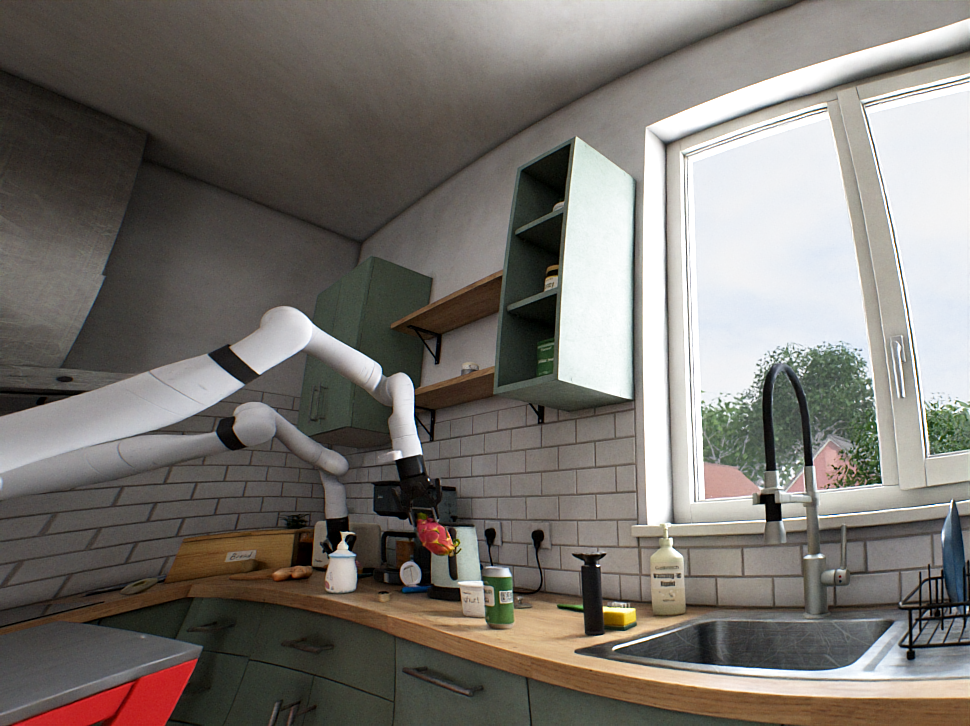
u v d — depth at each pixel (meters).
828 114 1.600
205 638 1.479
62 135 1.842
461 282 2.121
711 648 1.095
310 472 2.411
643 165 1.728
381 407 1.941
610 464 1.540
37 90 1.845
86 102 1.882
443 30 1.554
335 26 1.519
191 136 1.966
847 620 1.000
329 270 2.654
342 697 1.061
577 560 1.535
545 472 1.662
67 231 1.785
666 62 1.805
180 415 0.843
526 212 1.578
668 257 1.755
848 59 1.455
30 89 1.838
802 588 1.209
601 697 0.715
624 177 1.664
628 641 0.904
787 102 1.657
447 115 1.968
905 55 1.419
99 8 1.576
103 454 1.112
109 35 1.642
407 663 0.961
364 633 1.062
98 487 1.869
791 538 1.253
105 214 1.843
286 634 1.253
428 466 1.994
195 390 0.840
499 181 2.150
